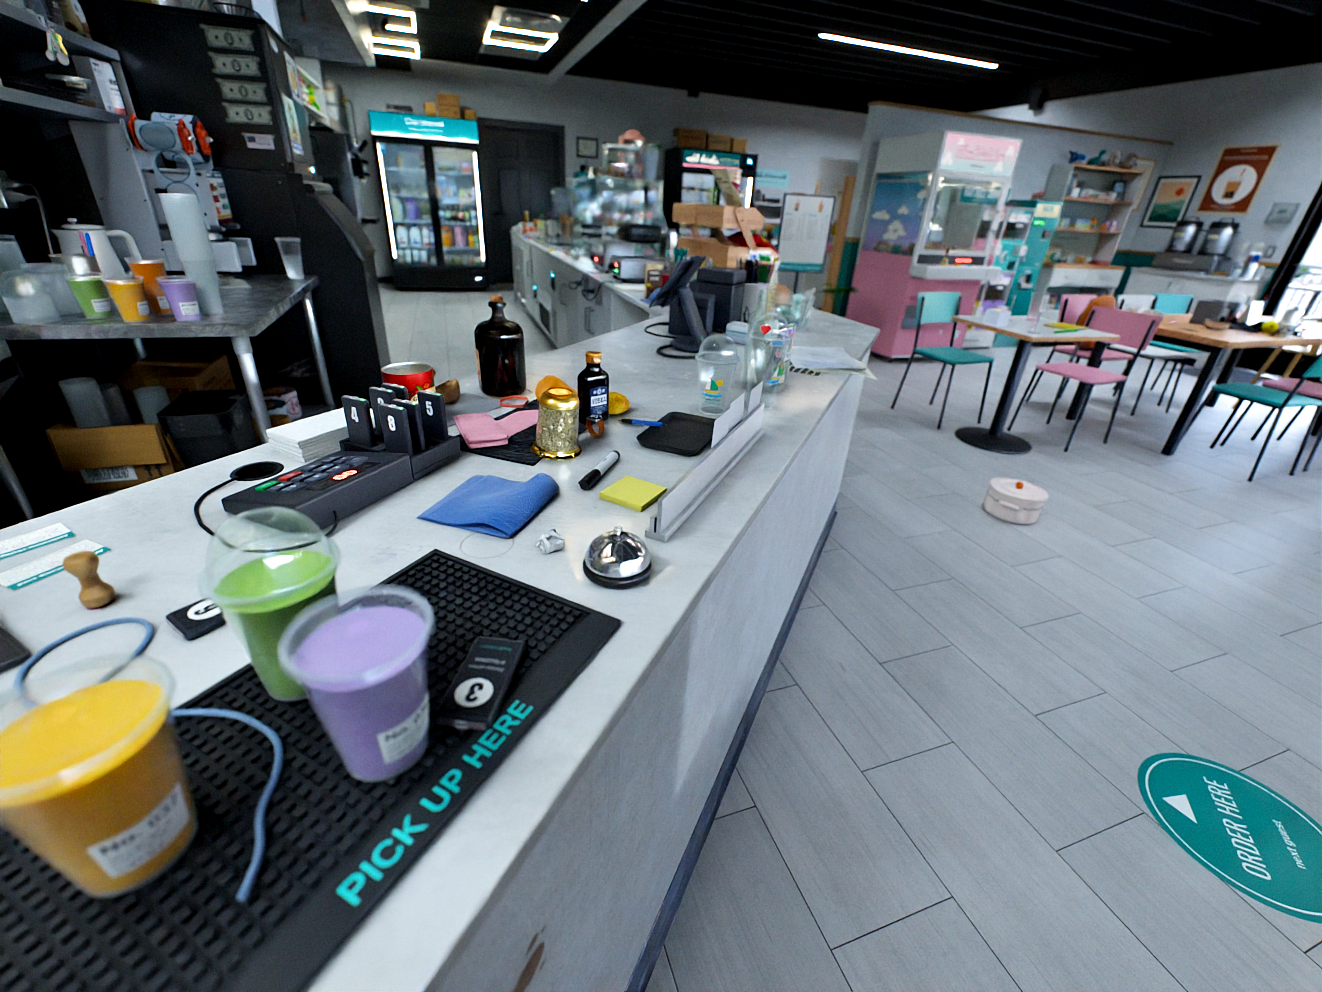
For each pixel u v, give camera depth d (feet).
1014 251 19.062
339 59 12.434
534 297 18.799
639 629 1.987
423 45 19.260
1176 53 20.658
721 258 8.480
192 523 2.436
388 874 1.212
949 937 3.668
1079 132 19.500
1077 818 4.456
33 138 7.035
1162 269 20.550
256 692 1.622
